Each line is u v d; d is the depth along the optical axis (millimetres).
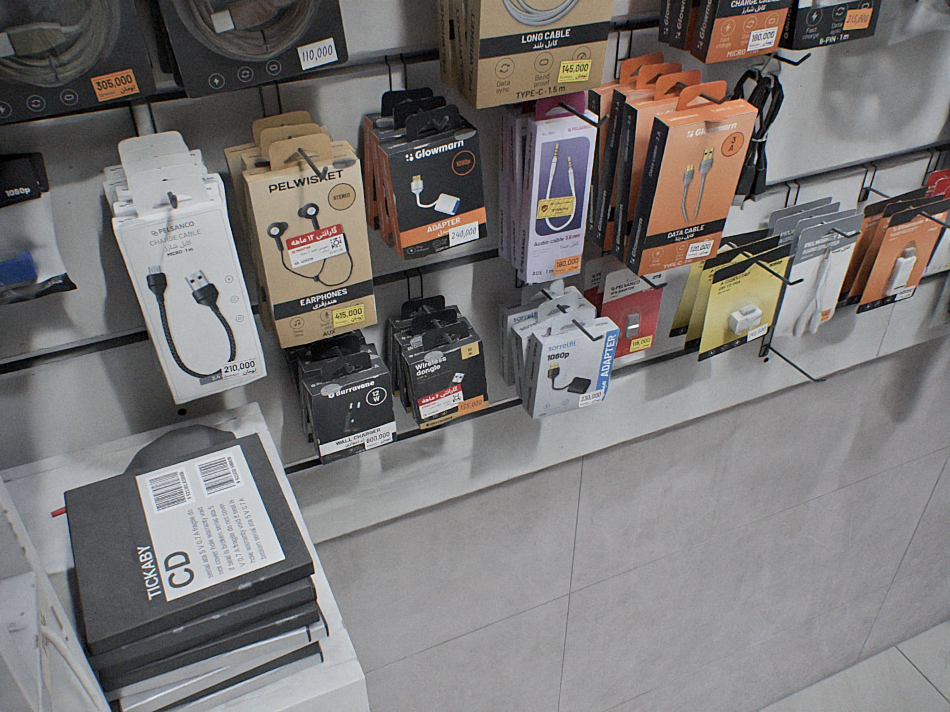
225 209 614
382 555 1070
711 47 683
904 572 1787
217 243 579
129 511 542
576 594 1307
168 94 648
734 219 956
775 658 1756
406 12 675
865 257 989
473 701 1356
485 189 797
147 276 571
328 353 774
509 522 1140
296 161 615
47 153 623
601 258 872
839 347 1179
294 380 787
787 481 1382
